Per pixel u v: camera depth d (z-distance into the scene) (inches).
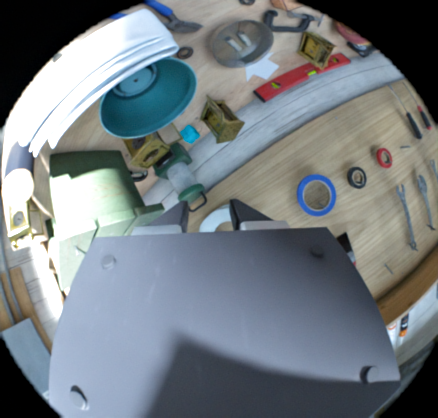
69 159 9.66
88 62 2.66
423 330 10.28
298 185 17.23
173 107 10.36
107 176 12.55
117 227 11.16
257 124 19.41
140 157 12.80
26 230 7.64
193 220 24.66
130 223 12.18
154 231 3.31
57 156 8.62
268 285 2.02
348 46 6.36
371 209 15.27
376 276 16.03
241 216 3.94
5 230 17.17
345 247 15.68
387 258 15.00
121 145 14.43
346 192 16.35
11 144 3.11
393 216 13.84
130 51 3.34
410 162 10.53
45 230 14.83
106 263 2.12
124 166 14.57
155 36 3.10
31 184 5.65
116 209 12.14
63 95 3.22
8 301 12.13
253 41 7.68
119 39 2.60
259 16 4.46
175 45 3.76
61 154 9.00
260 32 6.45
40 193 10.05
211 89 13.66
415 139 8.60
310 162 17.39
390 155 11.19
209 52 8.47
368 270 16.52
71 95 3.60
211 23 5.02
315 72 12.49
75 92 3.62
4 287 12.32
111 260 2.18
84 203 9.98
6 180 3.18
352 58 9.19
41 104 2.60
